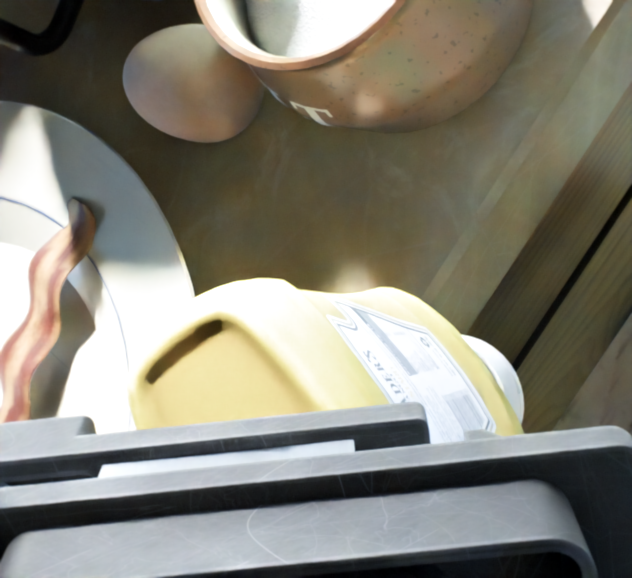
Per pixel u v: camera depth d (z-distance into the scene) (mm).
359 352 269
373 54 384
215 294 249
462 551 169
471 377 325
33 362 496
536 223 460
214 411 246
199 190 493
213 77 451
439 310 444
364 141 458
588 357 628
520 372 578
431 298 436
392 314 315
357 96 401
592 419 460
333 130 466
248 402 243
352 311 291
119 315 482
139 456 203
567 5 425
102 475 200
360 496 186
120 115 521
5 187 523
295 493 186
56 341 509
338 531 177
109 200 488
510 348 555
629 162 537
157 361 250
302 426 203
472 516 176
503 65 421
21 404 500
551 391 618
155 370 250
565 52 423
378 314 305
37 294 504
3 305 528
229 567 171
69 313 508
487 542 169
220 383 245
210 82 451
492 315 525
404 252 442
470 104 428
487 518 175
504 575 190
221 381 245
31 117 514
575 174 507
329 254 458
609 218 560
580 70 422
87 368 499
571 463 185
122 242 483
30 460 203
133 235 479
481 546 169
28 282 509
